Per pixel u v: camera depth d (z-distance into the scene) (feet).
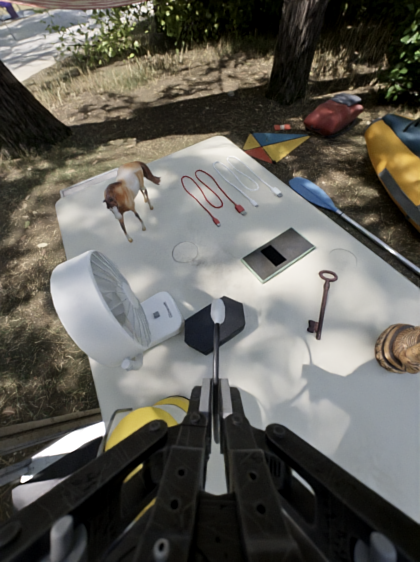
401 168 3.814
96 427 2.506
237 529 0.179
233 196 1.745
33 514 0.187
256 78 8.662
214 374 0.429
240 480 0.203
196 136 6.733
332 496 0.207
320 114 5.740
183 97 8.385
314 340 1.107
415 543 0.168
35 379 3.325
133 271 1.449
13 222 5.397
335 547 0.205
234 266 1.391
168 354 1.142
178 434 0.301
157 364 1.121
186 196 1.802
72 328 0.616
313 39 6.121
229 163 1.973
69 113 8.660
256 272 1.313
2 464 2.813
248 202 1.691
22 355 3.554
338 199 4.716
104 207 1.832
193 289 1.332
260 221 1.574
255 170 1.895
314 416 0.943
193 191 1.827
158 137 6.936
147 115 7.860
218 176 1.902
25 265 4.599
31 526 0.178
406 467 0.832
